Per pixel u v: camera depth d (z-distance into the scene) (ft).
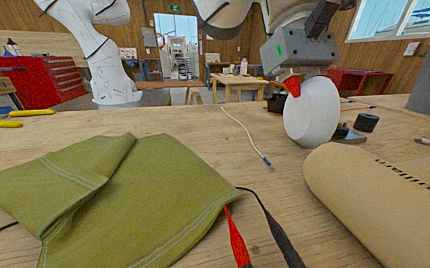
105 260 0.381
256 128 1.143
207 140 0.967
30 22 12.211
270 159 0.804
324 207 0.554
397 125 1.256
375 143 0.981
